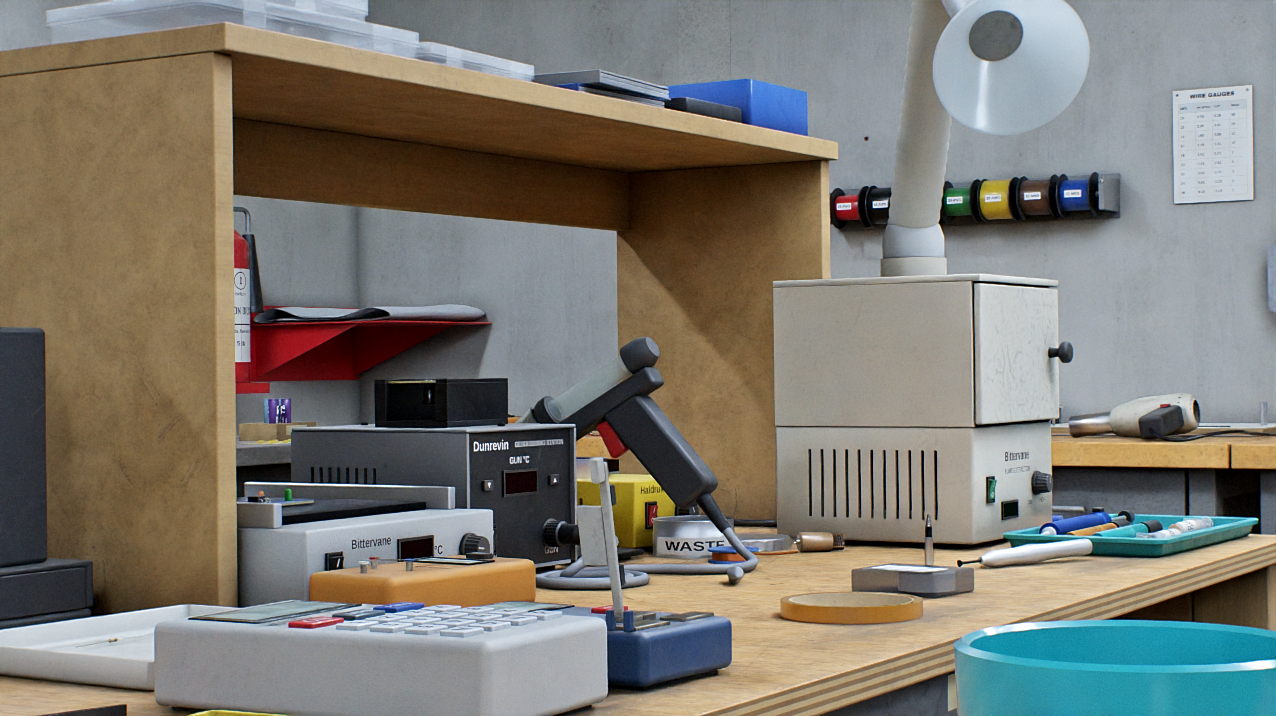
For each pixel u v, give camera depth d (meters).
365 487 1.538
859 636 1.216
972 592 1.443
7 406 1.266
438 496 1.505
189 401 1.327
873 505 1.854
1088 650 0.500
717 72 4.193
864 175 4.025
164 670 0.971
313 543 1.321
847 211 3.953
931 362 1.784
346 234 4.643
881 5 4.006
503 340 4.469
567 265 4.383
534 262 4.427
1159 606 1.903
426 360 4.577
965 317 1.768
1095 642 0.500
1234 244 3.654
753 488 2.092
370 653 0.913
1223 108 3.658
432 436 1.548
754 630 1.249
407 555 1.405
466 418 1.602
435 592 1.283
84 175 1.375
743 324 2.098
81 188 1.377
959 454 1.771
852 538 1.824
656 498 1.795
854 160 4.036
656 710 0.962
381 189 1.814
